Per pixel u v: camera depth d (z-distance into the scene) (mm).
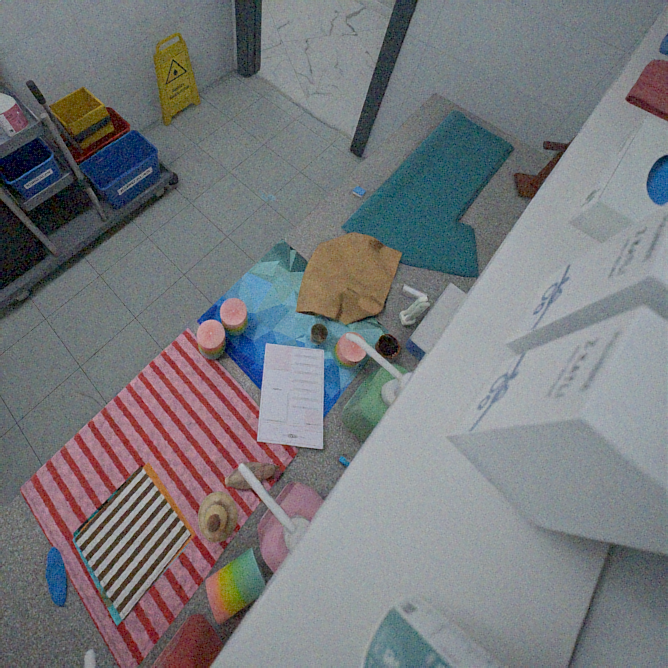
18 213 1641
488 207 1320
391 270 1188
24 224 1812
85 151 2307
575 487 314
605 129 716
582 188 645
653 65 798
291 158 2546
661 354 288
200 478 907
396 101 2104
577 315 398
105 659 757
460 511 417
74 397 1787
